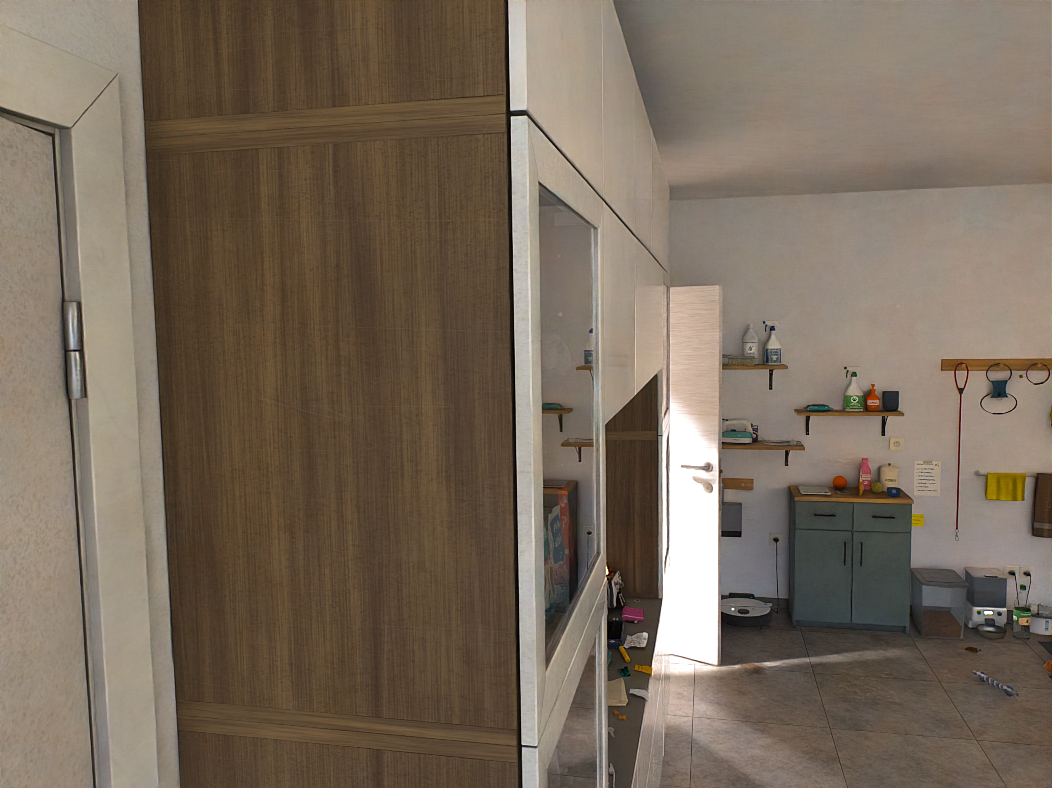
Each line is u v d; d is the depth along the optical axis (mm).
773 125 3265
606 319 1438
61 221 782
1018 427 4951
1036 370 4890
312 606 903
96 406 808
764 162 4031
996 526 5024
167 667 939
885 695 4085
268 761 931
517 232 821
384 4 828
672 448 4514
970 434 5009
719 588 4426
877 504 4812
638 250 2072
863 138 3527
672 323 4456
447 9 815
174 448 921
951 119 3212
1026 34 2253
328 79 847
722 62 2456
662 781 3353
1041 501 4891
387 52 832
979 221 4897
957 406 5010
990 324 4933
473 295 835
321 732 914
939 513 5085
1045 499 4881
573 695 1092
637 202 2053
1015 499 4915
